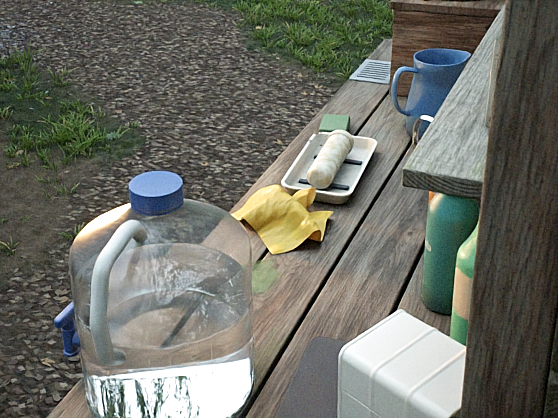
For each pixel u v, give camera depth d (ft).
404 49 6.482
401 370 3.234
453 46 6.309
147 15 17.661
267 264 4.612
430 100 5.774
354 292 4.367
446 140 2.893
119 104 13.389
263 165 11.303
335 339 4.028
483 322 2.550
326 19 16.613
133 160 11.607
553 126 2.209
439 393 3.123
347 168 5.579
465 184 2.654
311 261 4.632
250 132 12.265
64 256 9.506
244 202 5.242
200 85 14.008
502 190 2.344
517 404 2.621
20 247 9.713
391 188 5.336
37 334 8.293
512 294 2.468
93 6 18.383
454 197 3.930
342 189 5.319
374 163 5.651
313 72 14.349
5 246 9.750
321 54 15.130
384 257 4.645
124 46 15.920
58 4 18.602
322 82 13.922
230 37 16.186
